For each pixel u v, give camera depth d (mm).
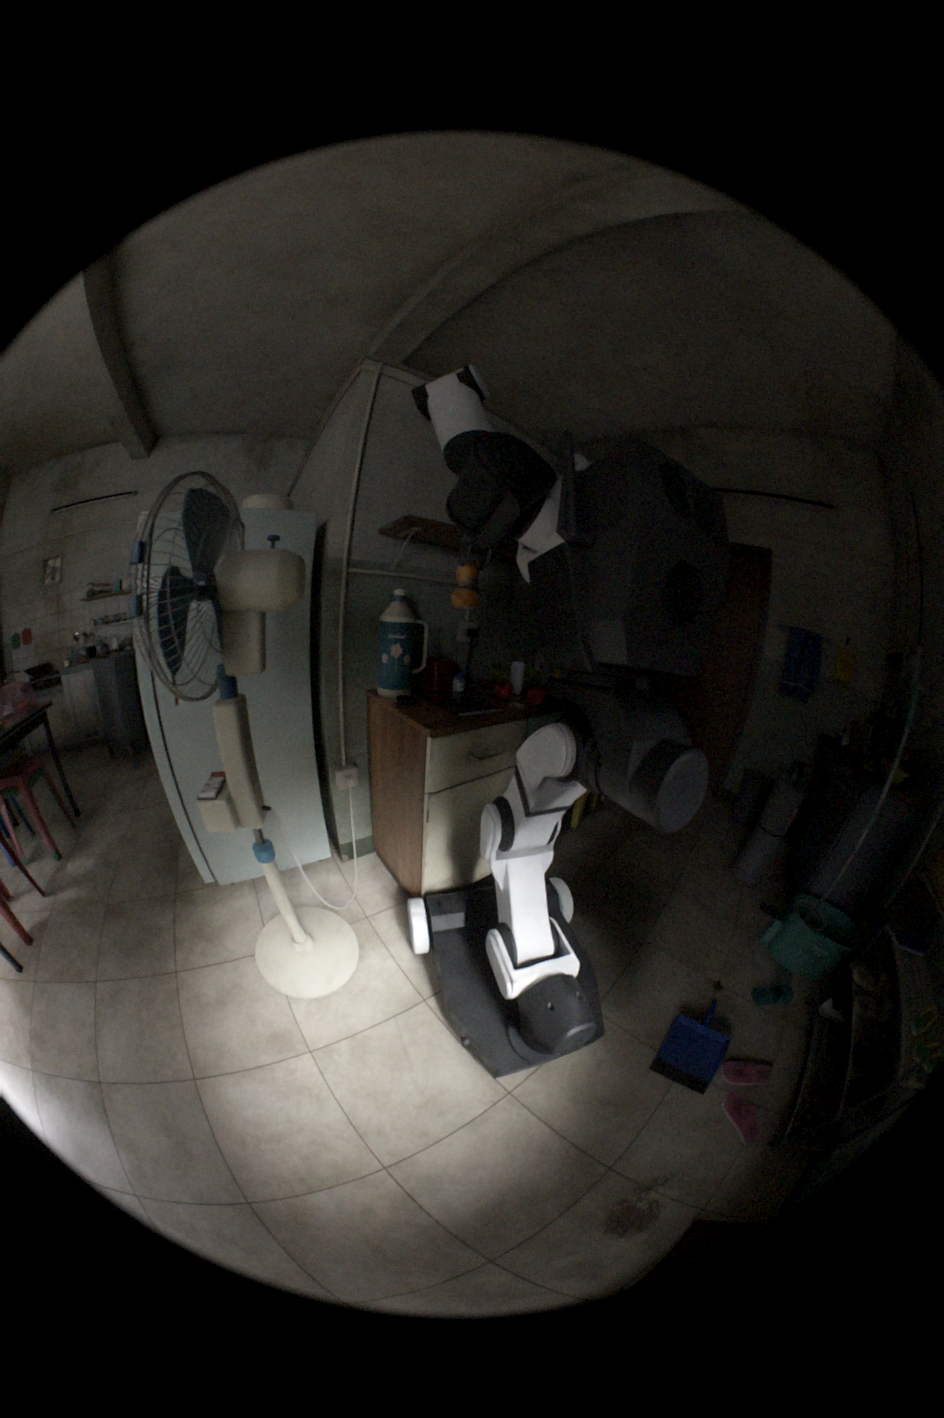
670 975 720
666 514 244
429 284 471
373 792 1187
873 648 749
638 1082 373
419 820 898
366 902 1061
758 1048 291
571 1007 447
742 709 1760
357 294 519
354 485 773
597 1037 468
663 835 1564
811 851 823
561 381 1379
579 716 480
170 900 753
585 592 357
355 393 618
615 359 957
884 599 572
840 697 1052
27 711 455
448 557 1109
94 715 1519
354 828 1238
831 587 954
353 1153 199
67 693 1244
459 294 524
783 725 1482
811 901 609
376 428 727
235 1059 345
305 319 628
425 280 473
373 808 1222
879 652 707
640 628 304
